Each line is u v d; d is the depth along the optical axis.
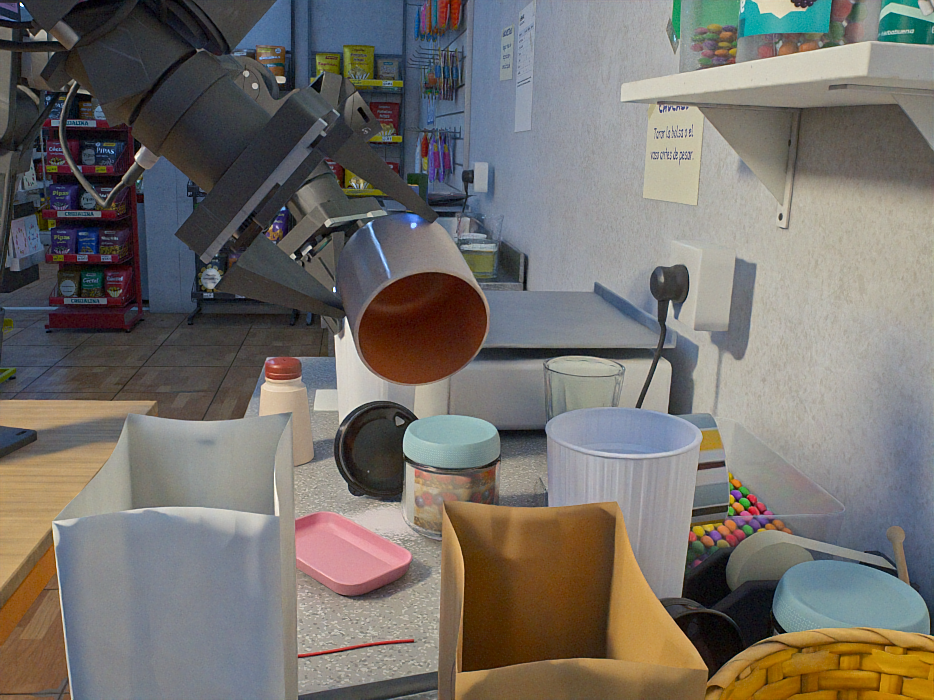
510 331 1.039
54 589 2.228
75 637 0.282
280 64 5.093
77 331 5.048
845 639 0.439
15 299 5.911
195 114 0.437
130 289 5.185
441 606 0.424
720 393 0.963
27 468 0.907
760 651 0.424
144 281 5.854
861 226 0.690
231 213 0.450
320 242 0.823
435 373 0.515
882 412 0.662
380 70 5.237
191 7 0.433
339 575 0.674
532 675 0.292
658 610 0.333
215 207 0.449
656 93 0.727
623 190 1.313
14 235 2.934
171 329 5.175
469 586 0.428
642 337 1.030
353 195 5.305
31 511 0.806
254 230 0.480
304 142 0.439
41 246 3.216
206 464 0.375
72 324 4.990
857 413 0.696
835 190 0.728
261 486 0.387
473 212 2.968
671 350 1.114
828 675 0.439
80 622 0.282
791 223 0.804
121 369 4.287
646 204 1.209
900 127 0.637
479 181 2.467
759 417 0.869
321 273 0.827
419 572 0.690
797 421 0.793
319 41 5.324
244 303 5.670
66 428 1.032
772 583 0.564
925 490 0.609
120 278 5.116
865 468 0.684
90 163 5.017
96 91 0.422
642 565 0.470
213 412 3.687
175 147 0.445
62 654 1.949
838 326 0.725
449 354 0.523
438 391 0.979
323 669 0.559
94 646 0.285
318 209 0.806
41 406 1.110
